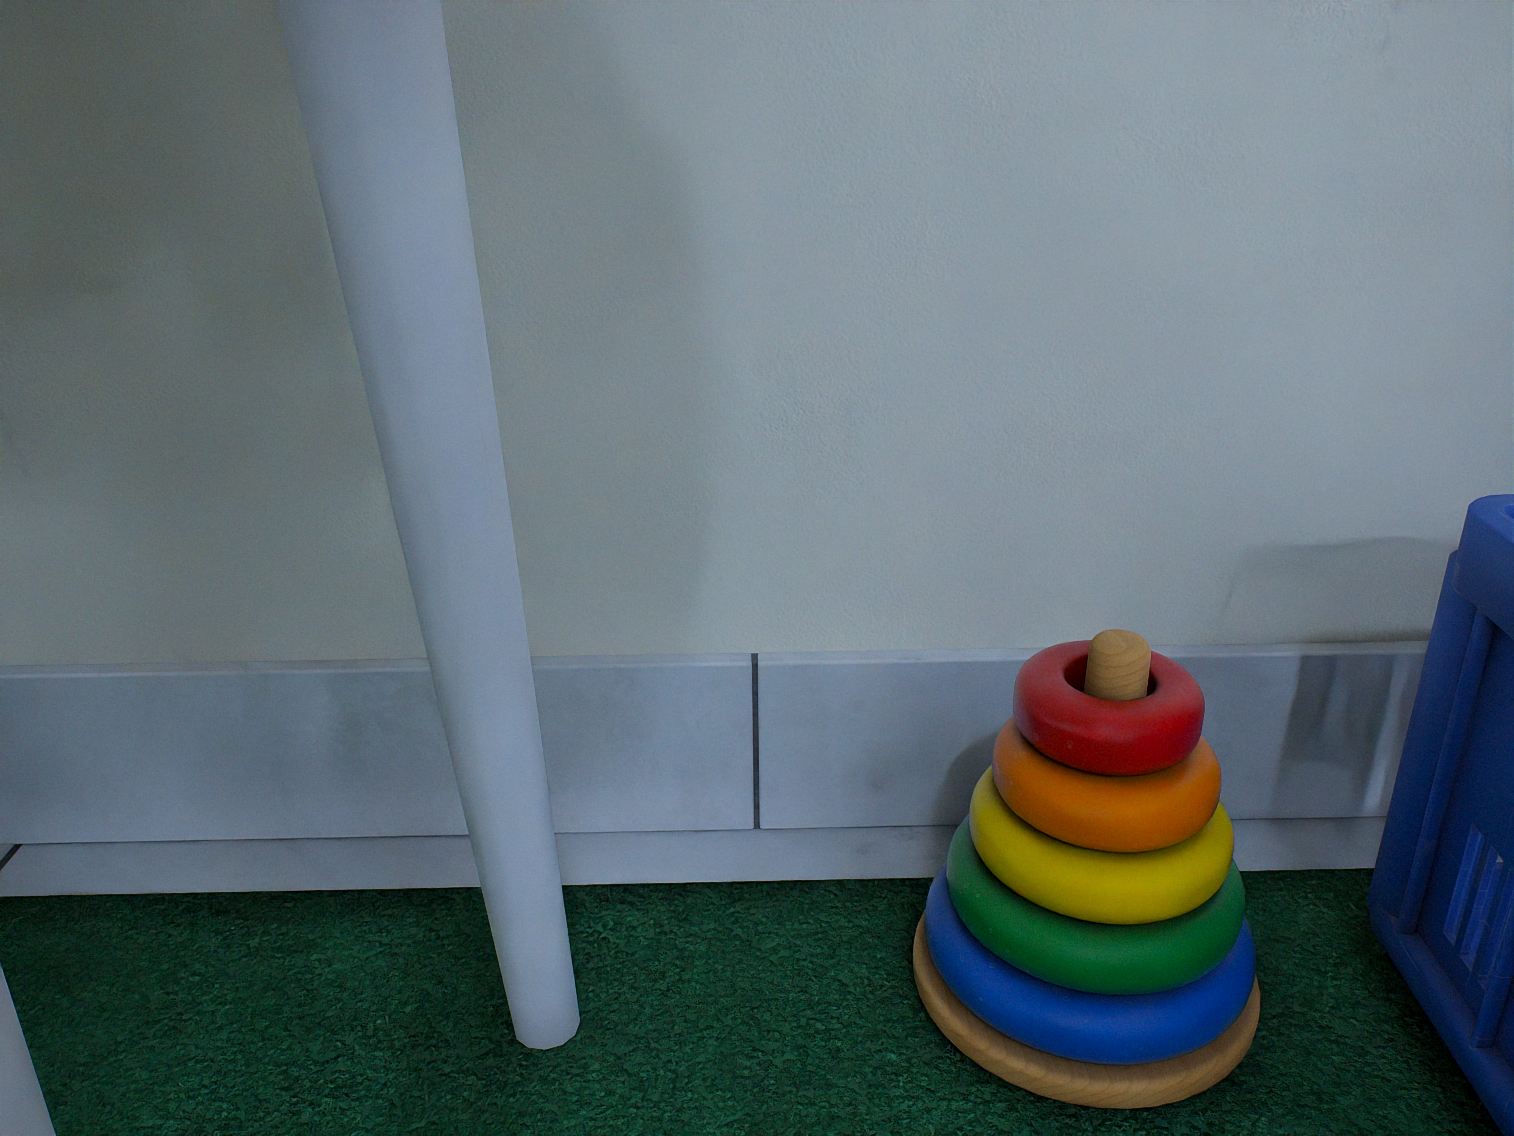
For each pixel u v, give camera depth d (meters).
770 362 0.451
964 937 0.403
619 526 0.476
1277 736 0.510
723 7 0.402
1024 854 0.378
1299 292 0.445
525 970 0.390
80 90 0.408
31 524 0.470
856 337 0.448
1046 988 0.382
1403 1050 0.404
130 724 0.495
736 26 0.404
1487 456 0.472
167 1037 0.412
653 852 0.511
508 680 0.343
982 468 0.469
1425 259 0.441
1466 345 0.454
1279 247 0.438
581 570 0.483
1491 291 0.446
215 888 0.492
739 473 0.468
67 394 0.449
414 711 0.495
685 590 0.487
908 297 0.442
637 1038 0.411
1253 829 0.522
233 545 0.475
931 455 0.467
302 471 0.464
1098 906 0.368
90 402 0.451
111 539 0.473
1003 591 0.491
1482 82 0.417
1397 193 0.431
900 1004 0.424
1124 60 0.411
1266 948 0.448
